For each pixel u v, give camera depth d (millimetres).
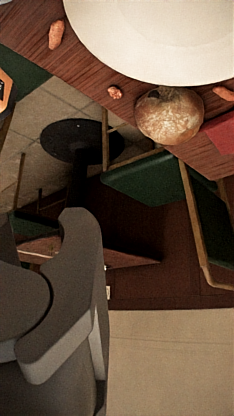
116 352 1728
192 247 1572
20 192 2723
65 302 107
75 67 381
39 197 2590
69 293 111
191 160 602
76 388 99
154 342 1570
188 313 1483
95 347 135
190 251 1574
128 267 1849
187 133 427
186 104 390
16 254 187
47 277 120
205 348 1360
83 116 1660
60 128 1745
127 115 476
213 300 1402
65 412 90
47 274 122
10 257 177
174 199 1538
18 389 87
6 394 84
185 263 1577
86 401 107
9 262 175
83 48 350
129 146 1941
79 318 100
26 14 302
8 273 123
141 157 1262
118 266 1829
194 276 1514
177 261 1615
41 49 351
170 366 1457
